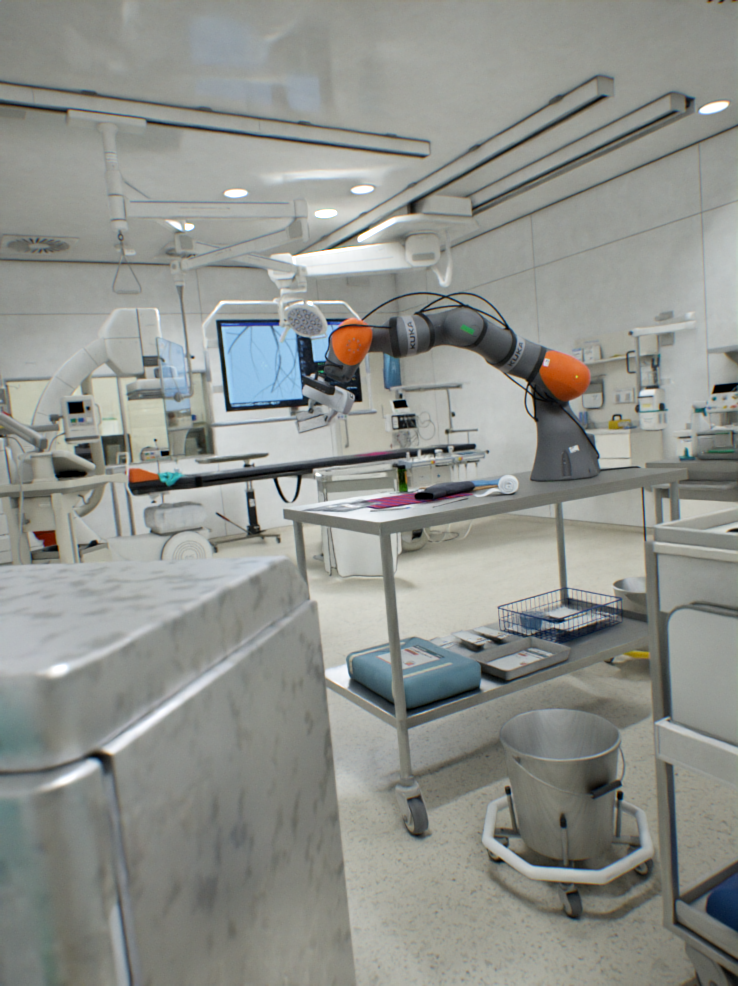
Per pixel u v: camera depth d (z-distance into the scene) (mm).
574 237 6416
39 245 6385
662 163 5574
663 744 1253
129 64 3491
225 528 7978
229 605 954
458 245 7807
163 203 3933
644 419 5448
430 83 3982
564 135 4938
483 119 4540
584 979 1467
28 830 631
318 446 8509
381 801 2224
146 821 735
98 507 7289
